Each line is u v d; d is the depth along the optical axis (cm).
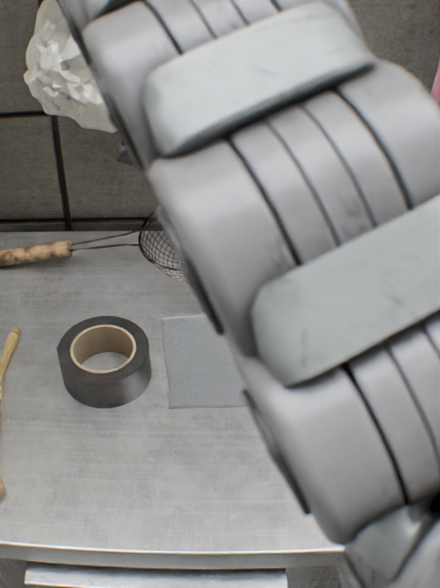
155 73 25.3
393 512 24.3
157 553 73.9
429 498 24.3
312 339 22.8
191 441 85.4
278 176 23.5
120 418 87.8
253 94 24.5
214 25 26.1
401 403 23.0
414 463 23.2
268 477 81.5
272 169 23.6
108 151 109.0
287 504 78.7
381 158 23.6
